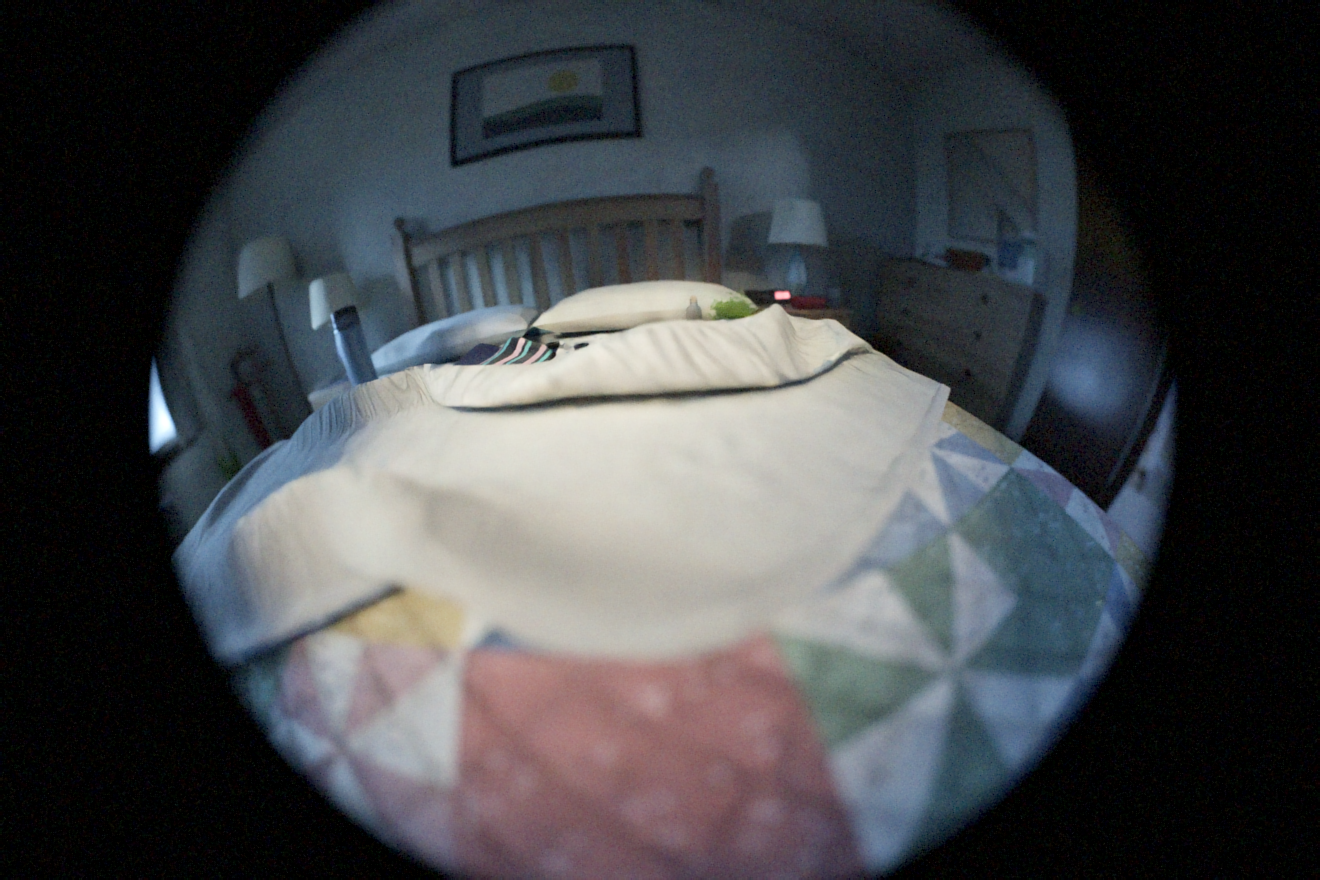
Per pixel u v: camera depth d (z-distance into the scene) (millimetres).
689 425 287
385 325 985
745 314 639
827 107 838
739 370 304
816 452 233
